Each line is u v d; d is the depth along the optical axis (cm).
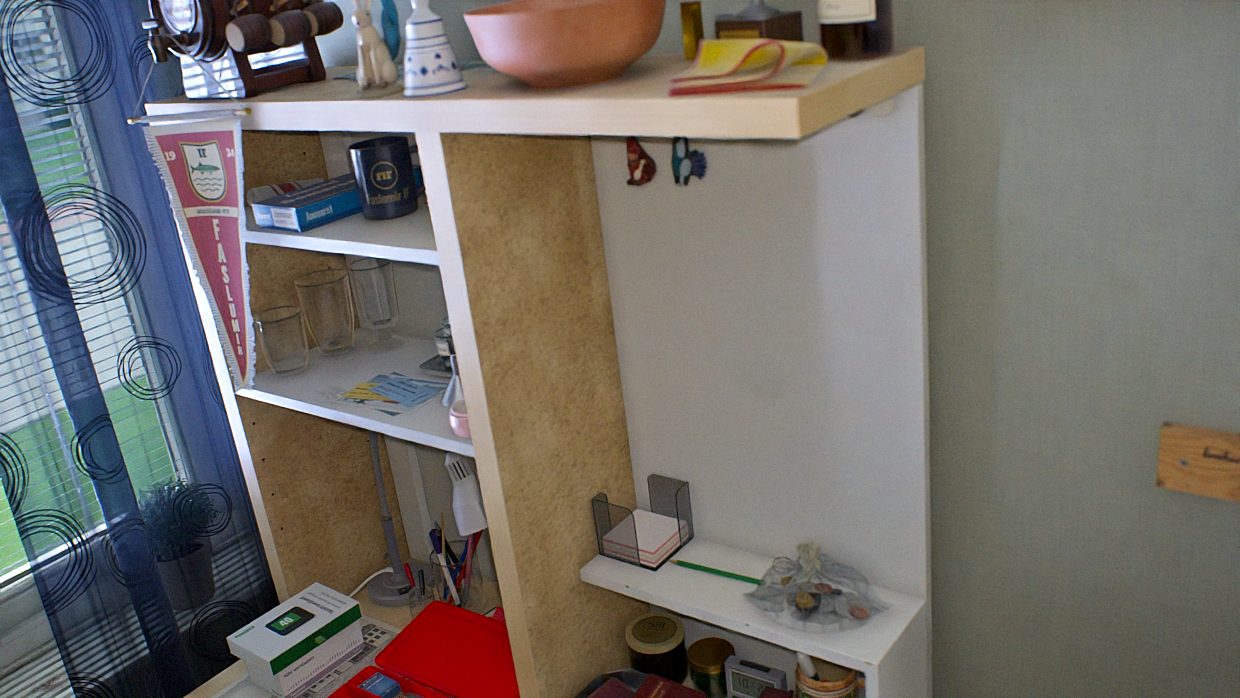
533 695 149.8
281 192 165.4
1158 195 108.0
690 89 101.5
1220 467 111.8
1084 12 106.0
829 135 121.7
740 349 140.0
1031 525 129.9
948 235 123.1
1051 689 136.4
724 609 139.9
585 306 146.2
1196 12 100.2
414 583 185.0
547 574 147.1
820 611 136.8
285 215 146.2
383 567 199.3
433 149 122.6
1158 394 115.2
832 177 123.4
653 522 156.7
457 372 151.2
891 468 132.7
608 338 151.2
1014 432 126.9
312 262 178.0
